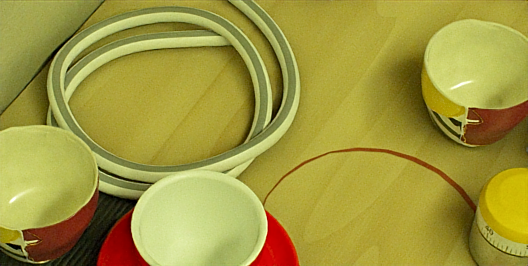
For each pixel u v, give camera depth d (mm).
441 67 1117
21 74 1107
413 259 1036
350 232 1048
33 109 1104
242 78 1134
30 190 1042
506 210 990
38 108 1105
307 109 1118
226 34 1133
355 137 1103
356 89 1133
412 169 1087
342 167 1084
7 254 1001
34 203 1039
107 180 1045
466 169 1089
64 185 1039
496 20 1188
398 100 1129
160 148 1087
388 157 1093
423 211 1063
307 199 1064
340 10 1186
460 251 1042
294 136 1101
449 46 1110
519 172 1013
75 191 1034
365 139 1102
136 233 947
